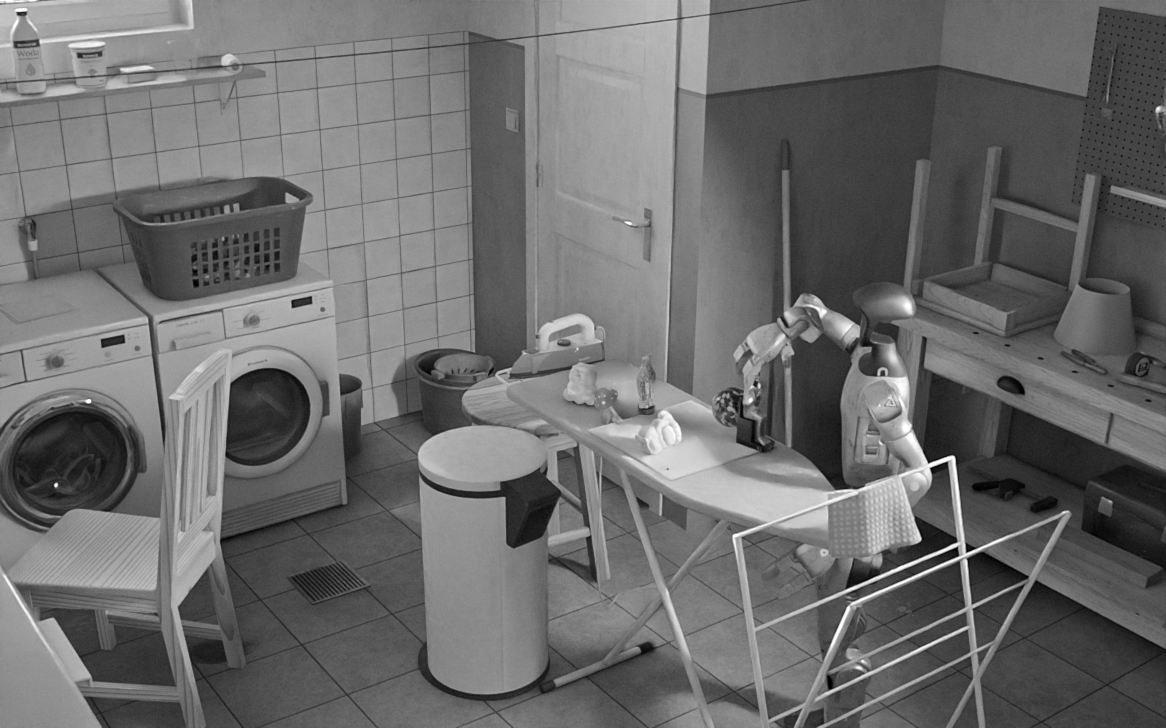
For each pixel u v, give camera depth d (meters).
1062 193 4.399
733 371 4.604
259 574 4.423
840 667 2.536
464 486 3.567
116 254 4.635
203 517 3.641
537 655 3.875
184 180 4.687
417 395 5.572
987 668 4.015
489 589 3.693
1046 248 4.501
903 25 4.516
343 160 5.017
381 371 5.431
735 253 4.423
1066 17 4.229
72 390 4.105
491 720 3.755
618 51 4.421
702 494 3.105
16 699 2.405
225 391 3.582
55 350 4.020
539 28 4.752
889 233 4.830
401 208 5.230
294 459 4.589
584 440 3.373
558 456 5.246
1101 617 4.273
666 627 4.190
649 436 3.242
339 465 4.758
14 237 4.412
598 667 3.961
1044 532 4.200
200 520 3.622
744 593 2.629
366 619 4.198
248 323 4.341
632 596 4.348
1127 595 3.930
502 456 3.668
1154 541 4.058
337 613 4.225
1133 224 4.212
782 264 4.567
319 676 3.923
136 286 4.403
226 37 4.599
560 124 4.805
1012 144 4.513
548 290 5.100
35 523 4.125
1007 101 4.488
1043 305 4.172
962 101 4.639
